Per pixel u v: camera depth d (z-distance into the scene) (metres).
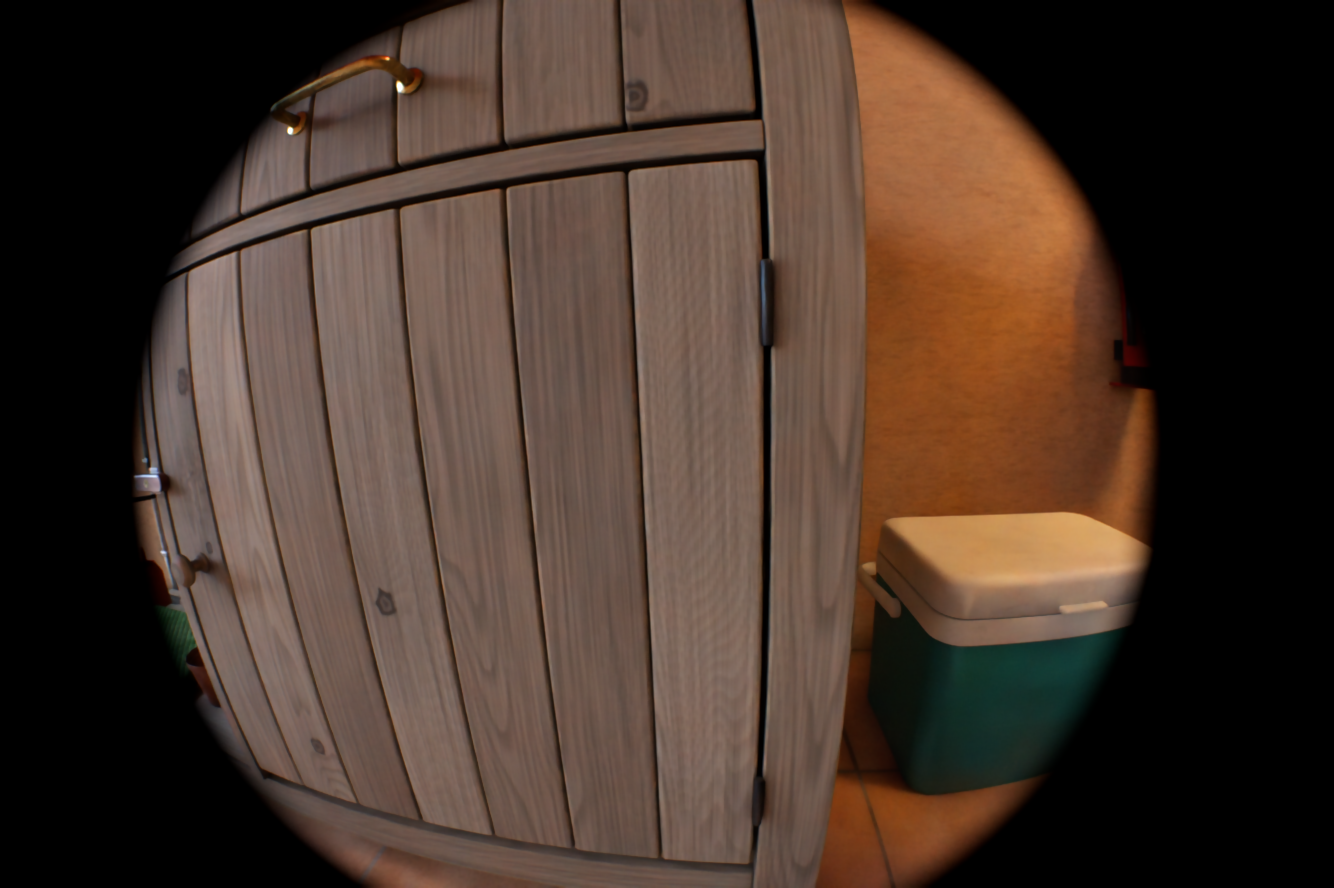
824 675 0.315
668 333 0.286
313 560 0.360
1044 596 0.467
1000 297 0.745
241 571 0.378
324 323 0.318
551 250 0.286
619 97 0.262
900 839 0.483
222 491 0.364
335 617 0.369
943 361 0.782
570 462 0.311
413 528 0.339
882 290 0.775
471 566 0.338
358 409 0.327
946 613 0.498
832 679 0.315
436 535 0.338
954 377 0.785
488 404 0.312
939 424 0.804
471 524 0.331
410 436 0.325
